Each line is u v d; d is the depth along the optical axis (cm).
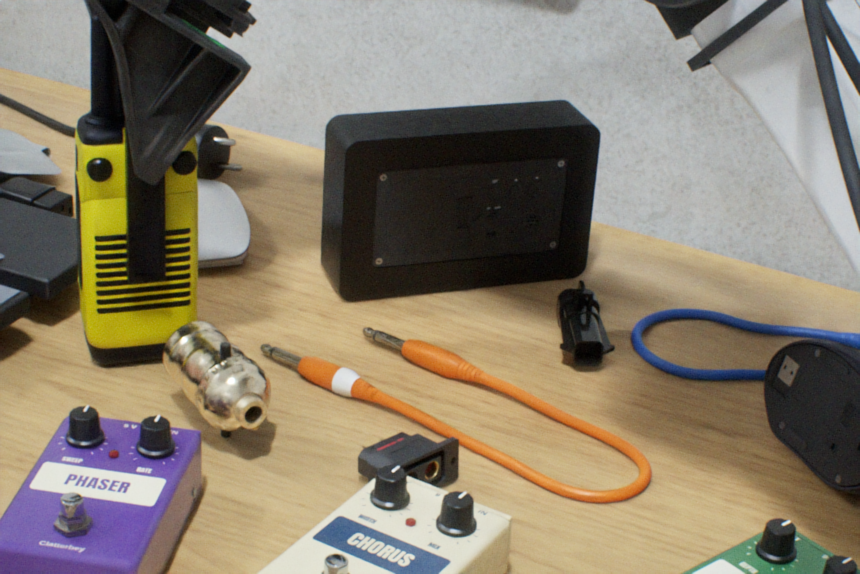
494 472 85.0
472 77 113.9
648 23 106.5
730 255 110.2
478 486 83.8
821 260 107.3
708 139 107.7
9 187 106.8
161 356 92.0
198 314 97.6
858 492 82.8
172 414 88.0
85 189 86.3
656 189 110.8
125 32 79.6
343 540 73.1
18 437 85.1
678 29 66.5
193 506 79.8
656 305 102.0
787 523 73.5
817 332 98.4
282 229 108.1
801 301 103.6
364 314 98.8
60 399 88.6
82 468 76.6
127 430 79.6
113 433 79.3
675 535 81.1
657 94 108.1
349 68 118.1
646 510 82.8
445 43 113.8
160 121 83.4
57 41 129.4
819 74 58.2
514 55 111.8
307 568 71.2
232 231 103.0
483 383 91.6
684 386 93.7
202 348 84.7
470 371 91.8
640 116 109.3
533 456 86.5
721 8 64.9
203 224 102.9
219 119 125.1
